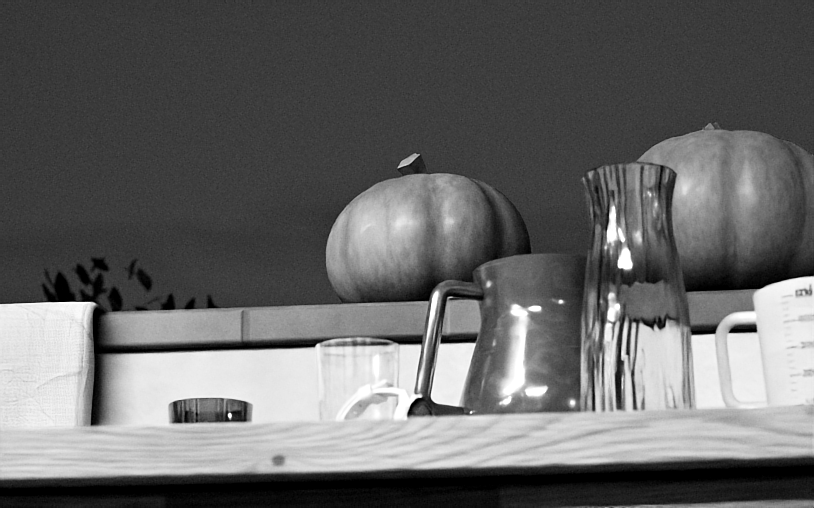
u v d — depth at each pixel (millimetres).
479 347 1561
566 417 1045
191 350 1851
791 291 1198
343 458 1049
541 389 1499
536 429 1045
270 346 1845
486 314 1573
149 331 1845
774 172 1838
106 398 1842
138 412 1836
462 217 1872
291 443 1054
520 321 1538
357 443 1051
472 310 1824
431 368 1546
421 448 1047
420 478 1074
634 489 1061
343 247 1917
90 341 1821
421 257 1863
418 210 1872
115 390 1844
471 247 1869
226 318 1842
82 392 1801
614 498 1061
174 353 1849
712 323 1802
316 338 1831
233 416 1827
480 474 1062
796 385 1187
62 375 1804
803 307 1191
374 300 1897
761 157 1847
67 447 1063
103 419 1837
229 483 1083
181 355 1848
